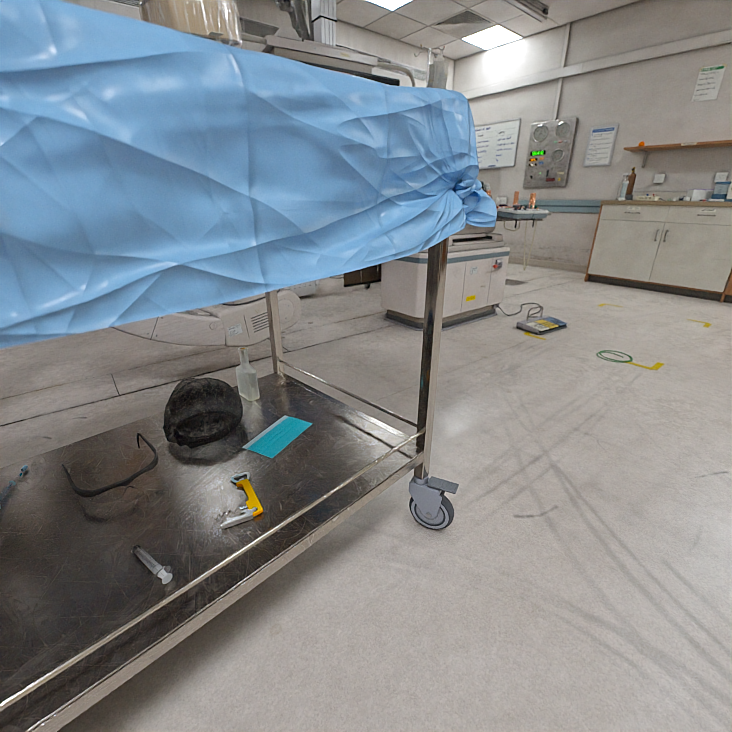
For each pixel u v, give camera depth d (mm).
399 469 866
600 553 942
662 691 659
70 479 748
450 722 627
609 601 823
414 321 2670
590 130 4395
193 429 920
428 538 993
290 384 1267
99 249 324
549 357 2176
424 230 614
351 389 1802
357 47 4532
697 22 3435
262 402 1152
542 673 694
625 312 3107
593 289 3965
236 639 755
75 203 296
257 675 695
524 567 909
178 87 324
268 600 834
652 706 638
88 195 302
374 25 4422
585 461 1288
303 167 439
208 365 2074
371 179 519
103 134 293
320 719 632
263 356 2195
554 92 4594
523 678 687
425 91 550
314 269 490
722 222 3302
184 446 940
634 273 3962
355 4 3938
